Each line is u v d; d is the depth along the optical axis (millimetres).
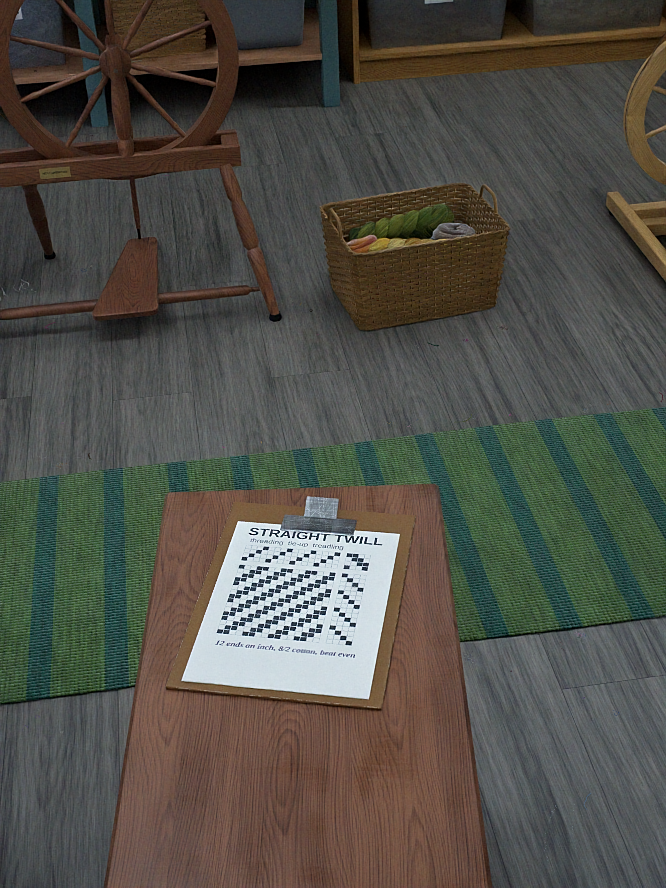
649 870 1787
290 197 3684
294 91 4404
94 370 2934
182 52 4201
